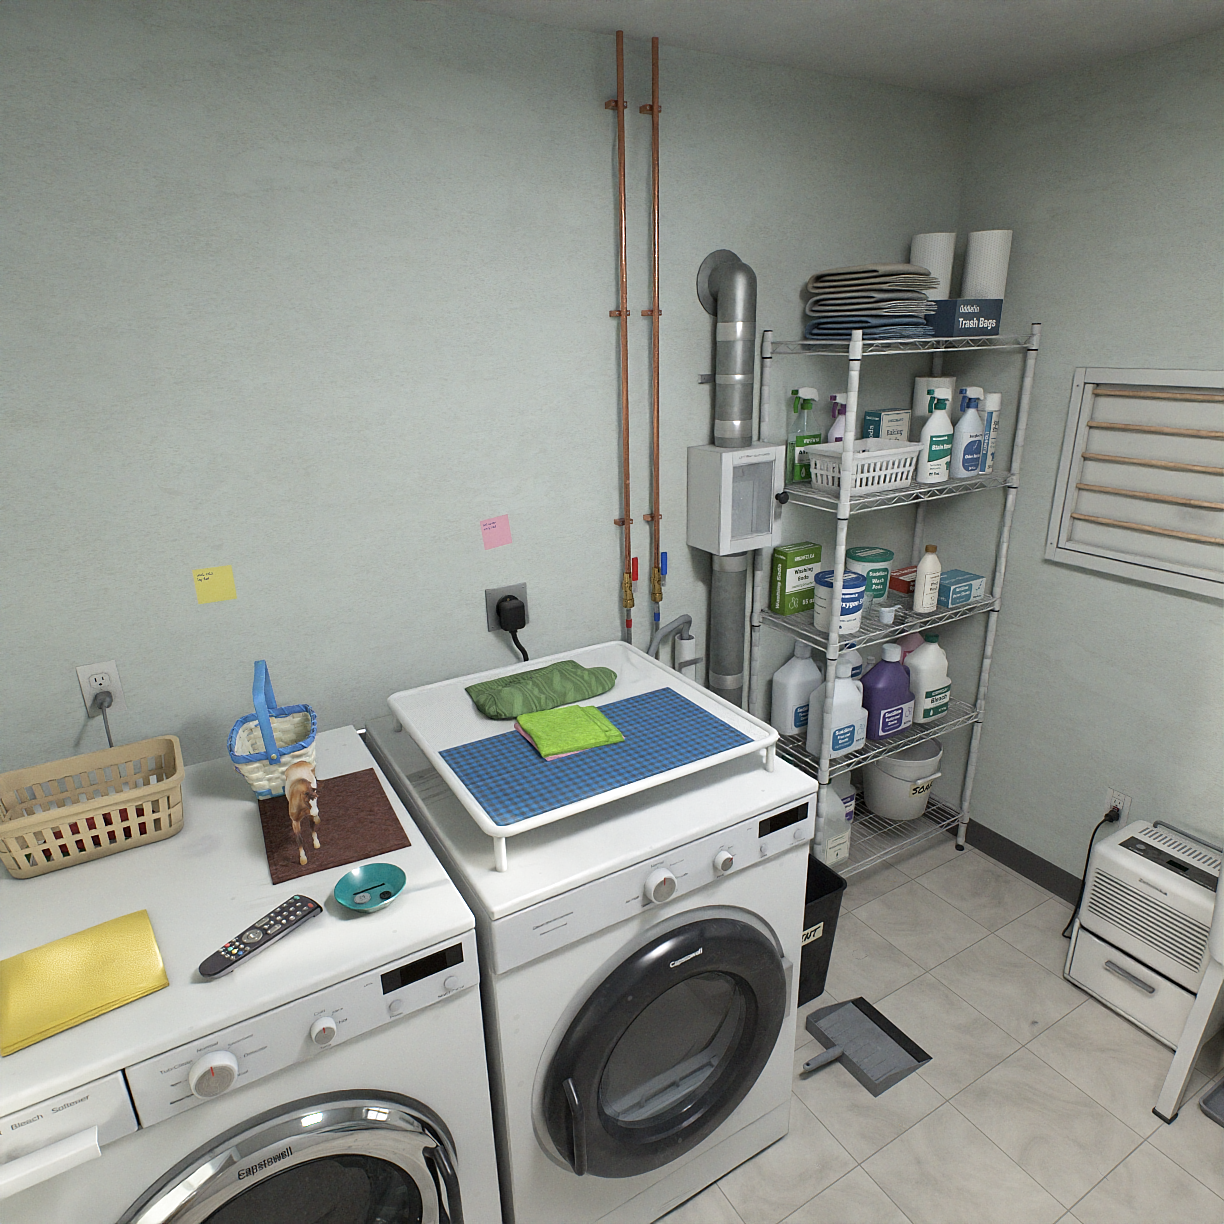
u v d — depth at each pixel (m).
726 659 2.387
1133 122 2.054
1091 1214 1.713
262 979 1.102
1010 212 2.370
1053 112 2.215
